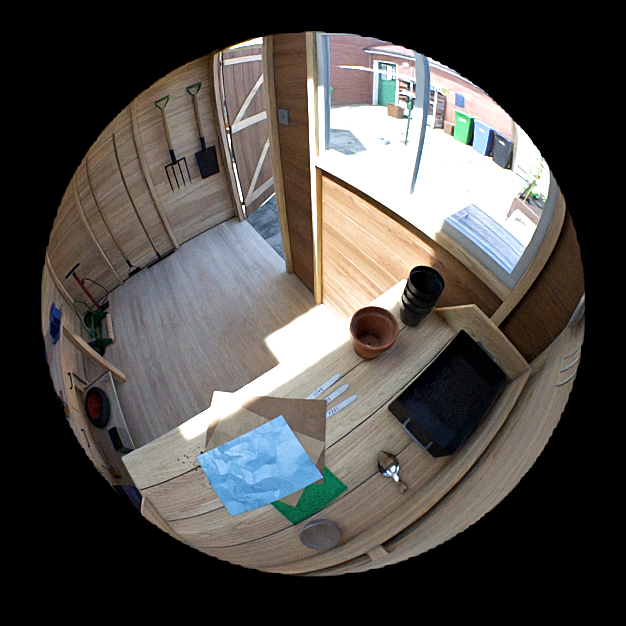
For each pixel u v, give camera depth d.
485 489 0.235
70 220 1.188
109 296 1.995
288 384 0.698
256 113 1.825
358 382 0.696
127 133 1.138
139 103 0.944
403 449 0.585
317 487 0.527
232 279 2.041
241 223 2.459
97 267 1.750
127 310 1.892
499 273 0.584
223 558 0.325
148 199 1.762
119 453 1.000
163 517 0.404
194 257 2.213
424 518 0.374
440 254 0.774
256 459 0.569
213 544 0.378
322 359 0.739
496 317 0.637
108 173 1.278
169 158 1.632
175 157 1.626
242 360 1.647
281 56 0.682
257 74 1.484
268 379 0.707
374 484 0.527
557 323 0.438
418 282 0.729
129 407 1.400
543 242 0.385
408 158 0.646
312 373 0.716
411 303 0.696
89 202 1.290
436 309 0.818
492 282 0.600
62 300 1.462
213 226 2.448
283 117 1.002
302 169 1.169
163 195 1.843
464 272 0.719
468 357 0.691
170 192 1.872
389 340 0.668
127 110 0.889
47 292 1.061
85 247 1.518
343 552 0.344
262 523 0.460
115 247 1.799
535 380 0.499
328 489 0.523
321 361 0.736
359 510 0.484
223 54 0.944
